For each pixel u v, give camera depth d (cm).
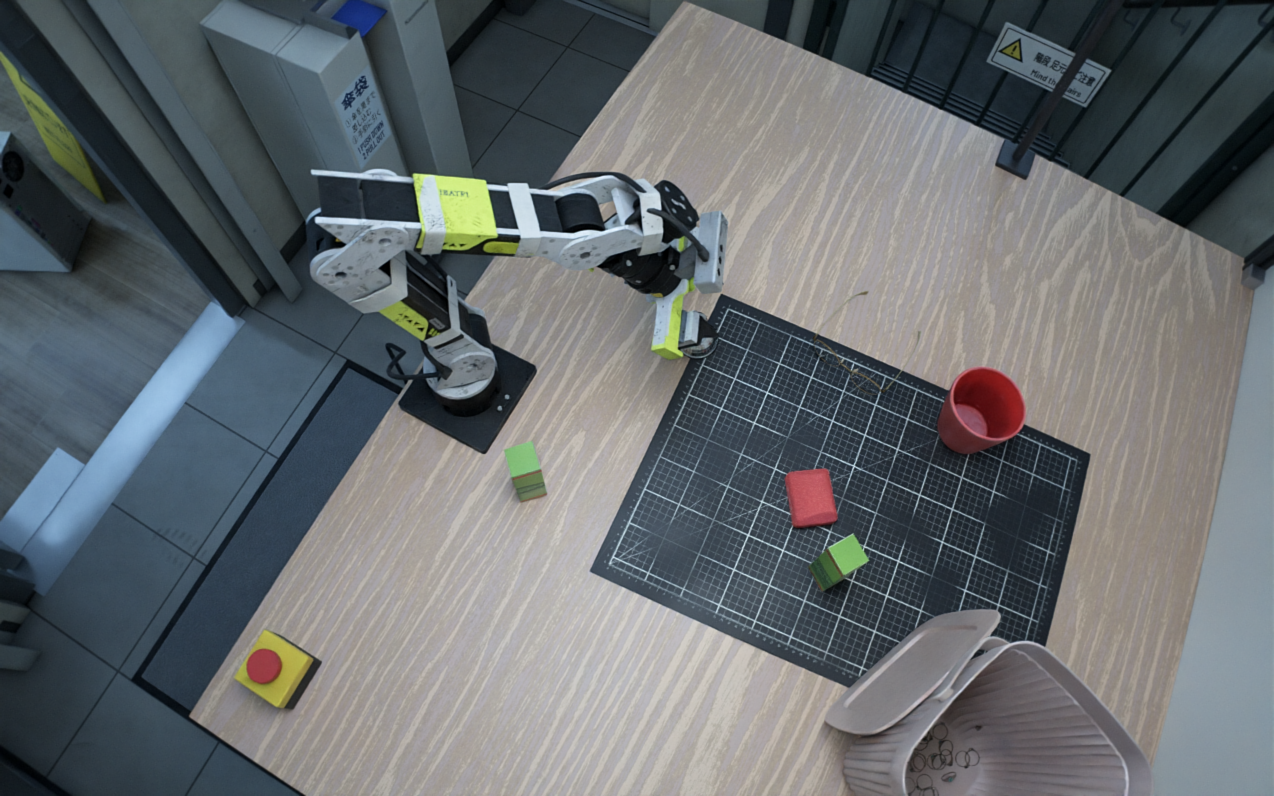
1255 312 123.5
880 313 120.9
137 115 145.5
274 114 159.1
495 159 227.6
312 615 100.3
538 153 229.0
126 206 217.2
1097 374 118.9
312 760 93.7
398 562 103.6
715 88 136.6
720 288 88.5
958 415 104.3
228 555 180.6
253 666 90.1
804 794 94.9
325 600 101.2
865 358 117.6
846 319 120.2
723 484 109.4
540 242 81.0
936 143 134.5
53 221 199.6
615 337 117.3
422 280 88.6
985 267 125.2
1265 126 159.0
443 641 100.1
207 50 153.9
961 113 361.7
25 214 189.4
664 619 102.4
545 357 115.6
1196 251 129.2
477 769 94.4
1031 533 108.5
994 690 85.7
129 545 181.0
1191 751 91.4
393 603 101.5
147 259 210.8
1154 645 103.3
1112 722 70.8
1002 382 107.7
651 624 102.1
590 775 94.8
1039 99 184.0
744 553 105.9
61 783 160.4
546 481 108.7
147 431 191.6
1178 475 113.1
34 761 161.7
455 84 238.0
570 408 112.8
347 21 146.8
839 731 97.9
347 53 142.3
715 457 110.8
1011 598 104.9
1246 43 200.2
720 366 116.1
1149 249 128.7
